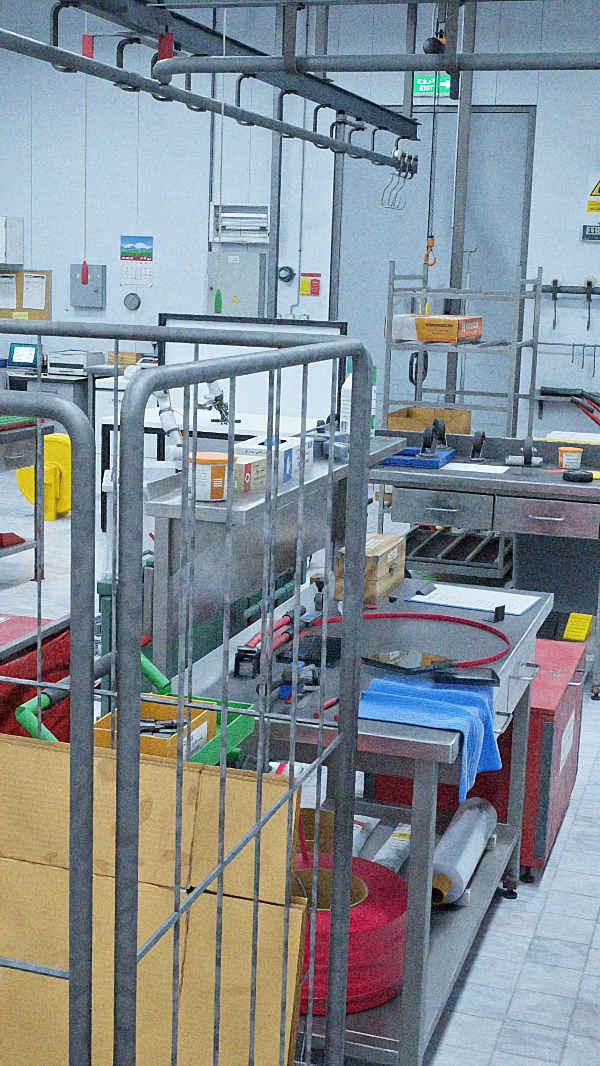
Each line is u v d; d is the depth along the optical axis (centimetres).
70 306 1221.8
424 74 1096.0
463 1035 325.8
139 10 583.0
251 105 1142.8
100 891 188.3
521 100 1076.7
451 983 306.7
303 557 369.2
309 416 935.8
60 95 1192.5
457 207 910.7
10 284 1234.3
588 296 1070.2
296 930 179.6
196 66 528.8
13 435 722.1
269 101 1137.6
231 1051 181.3
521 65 492.9
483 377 1126.6
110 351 1190.9
